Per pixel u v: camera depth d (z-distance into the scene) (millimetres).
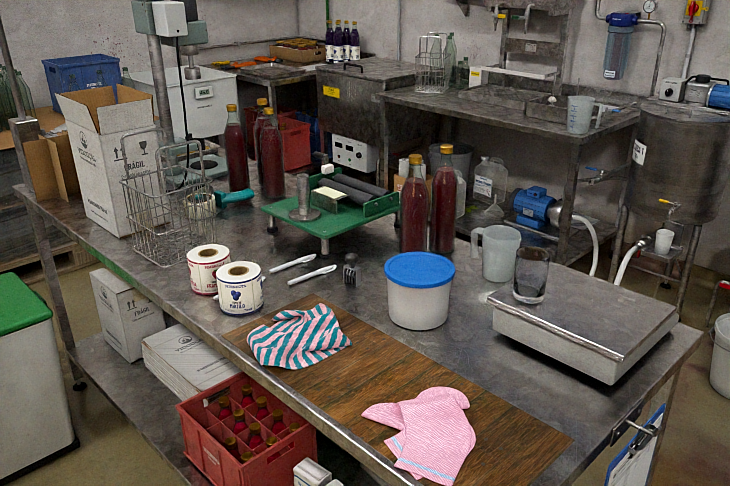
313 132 4628
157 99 2113
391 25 4324
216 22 4523
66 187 2089
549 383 1190
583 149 3575
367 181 4779
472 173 4211
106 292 2302
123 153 1618
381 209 1766
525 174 3909
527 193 3463
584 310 1250
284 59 4683
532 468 996
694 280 3333
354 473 1874
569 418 1102
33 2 3670
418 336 1334
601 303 1275
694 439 2280
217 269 1472
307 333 1319
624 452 1075
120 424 2357
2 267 3204
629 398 1150
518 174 3947
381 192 1779
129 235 1800
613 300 1285
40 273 3400
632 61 3227
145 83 3800
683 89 2807
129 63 4172
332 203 1747
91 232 1823
